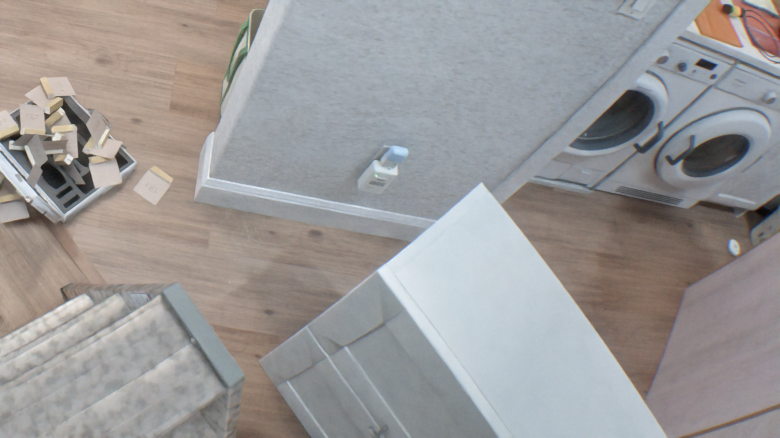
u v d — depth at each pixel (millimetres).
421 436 1171
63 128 2052
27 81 2265
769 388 1044
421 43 1299
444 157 1599
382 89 1447
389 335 1168
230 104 1809
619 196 2077
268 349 1779
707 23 1383
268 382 1724
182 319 1064
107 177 2006
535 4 1127
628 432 919
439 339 1051
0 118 2106
